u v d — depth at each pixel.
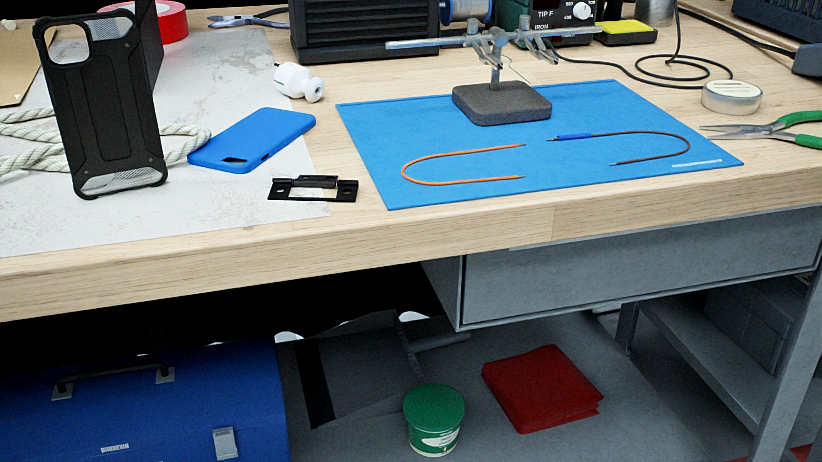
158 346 1.655
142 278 0.553
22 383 1.113
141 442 1.066
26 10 1.240
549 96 0.833
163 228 0.575
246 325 1.659
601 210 0.641
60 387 1.085
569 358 1.440
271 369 1.144
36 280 0.531
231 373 1.135
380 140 0.721
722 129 0.753
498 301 0.757
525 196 0.628
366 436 1.259
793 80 0.896
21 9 1.231
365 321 1.491
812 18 1.000
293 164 0.678
